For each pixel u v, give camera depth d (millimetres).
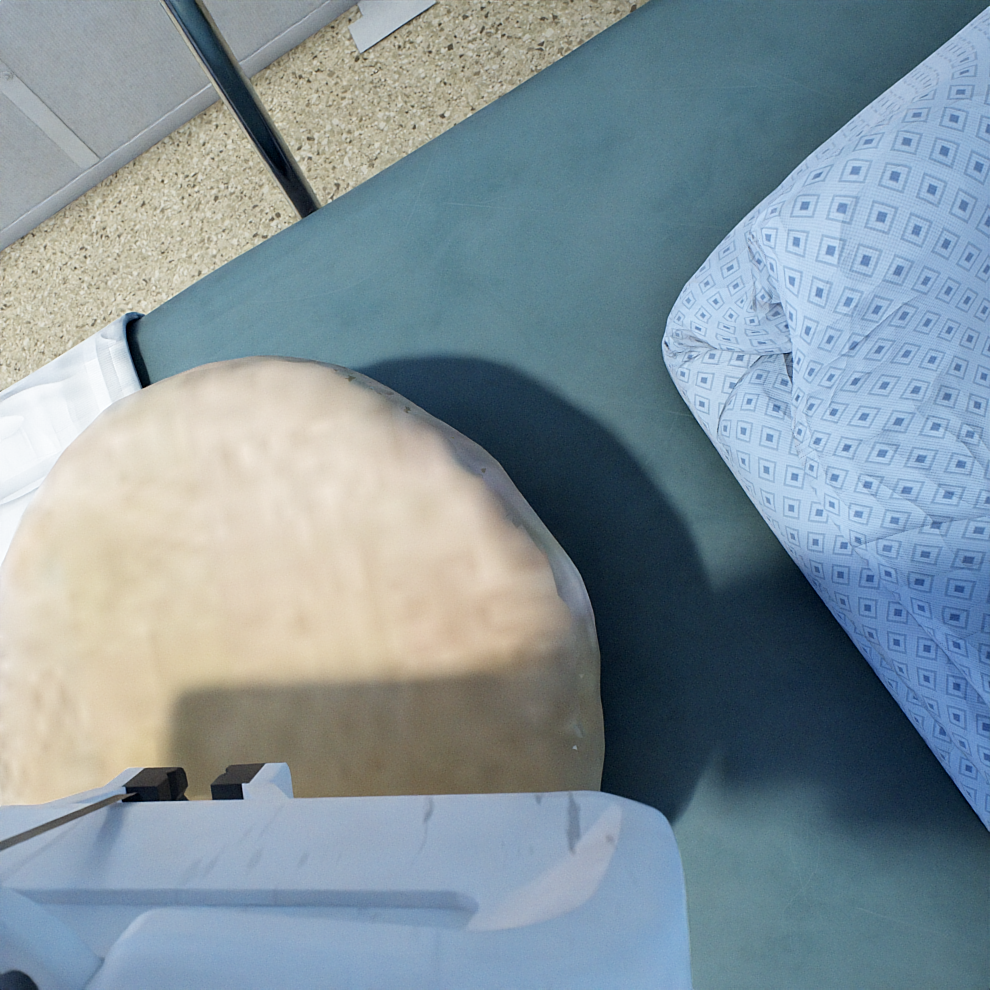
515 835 131
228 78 390
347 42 1241
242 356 393
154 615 281
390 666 255
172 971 89
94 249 1376
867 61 307
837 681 291
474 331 353
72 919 126
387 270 370
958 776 267
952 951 271
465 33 1172
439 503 253
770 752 296
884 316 241
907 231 231
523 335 345
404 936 89
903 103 236
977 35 246
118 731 282
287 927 92
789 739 294
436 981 83
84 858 141
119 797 165
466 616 249
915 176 228
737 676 302
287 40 1259
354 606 260
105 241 1370
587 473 329
